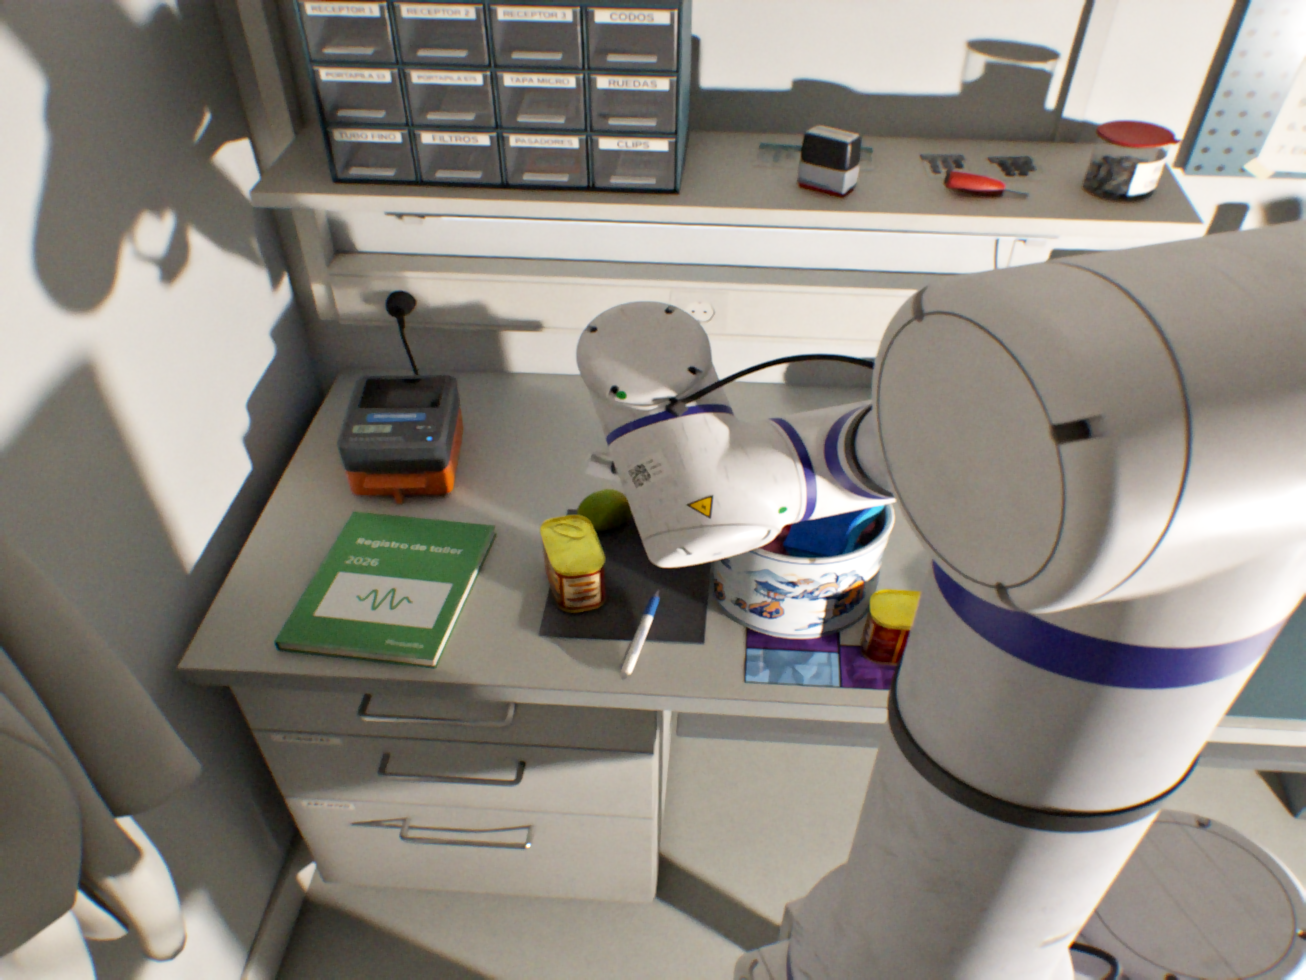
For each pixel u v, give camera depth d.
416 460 1.436
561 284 1.533
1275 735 1.207
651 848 1.580
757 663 1.268
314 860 1.683
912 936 0.567
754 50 1.329
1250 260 0.328
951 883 0.515
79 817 0.868
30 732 0.750
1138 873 0.786
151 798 0.969
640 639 1.279
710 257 1.544
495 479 1.518
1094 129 1.372
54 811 0.852
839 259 1.532
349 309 1.590
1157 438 0.296
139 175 1.192
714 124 1.401
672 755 2.036
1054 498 0.310
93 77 1.097
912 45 1.312
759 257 1.539
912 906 0.549
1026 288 0.316
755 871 1.857
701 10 1.299
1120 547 0.306
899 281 1.520
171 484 1.308
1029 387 0.306
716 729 1.894
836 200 1.248
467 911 1.800
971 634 0.410
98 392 1.144
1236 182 1.410
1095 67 1.305
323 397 1.779
